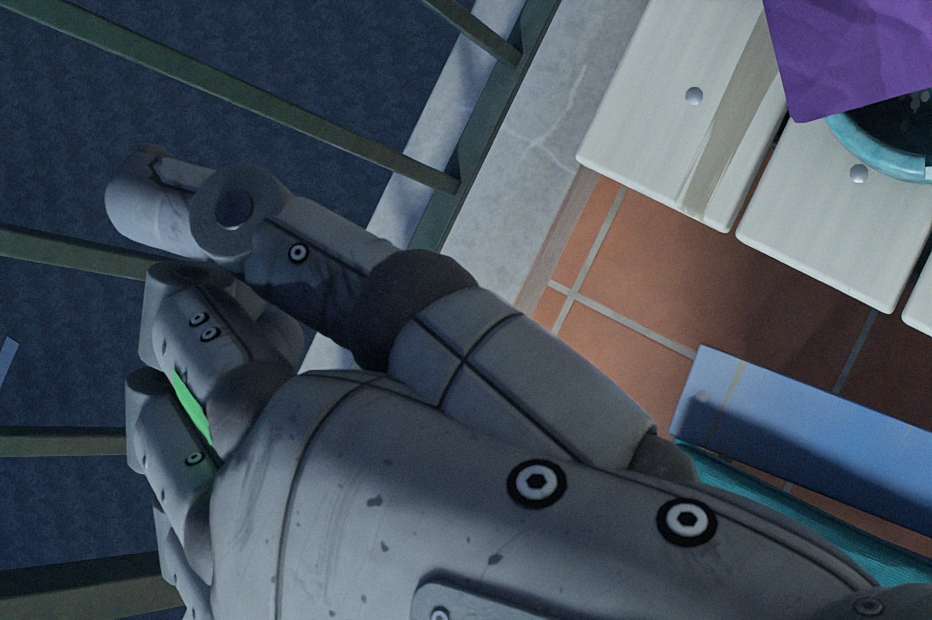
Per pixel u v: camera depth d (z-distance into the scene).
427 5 1.043
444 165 1.329
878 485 0.856
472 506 0.213
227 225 0.255
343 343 0.249
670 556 0.203
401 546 0.216
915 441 0.851
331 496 0.221
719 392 0.890
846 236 0.620
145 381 0.285
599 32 1.294
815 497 1.314
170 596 1.080
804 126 0.629
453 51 1.335
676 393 1.360
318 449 0.224
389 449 0.220
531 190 1.302
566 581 0.205
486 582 0.210
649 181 0.649
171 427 0.268
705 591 0.200
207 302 0.263
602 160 0.656
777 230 0.630
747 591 0.199
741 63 0.640
